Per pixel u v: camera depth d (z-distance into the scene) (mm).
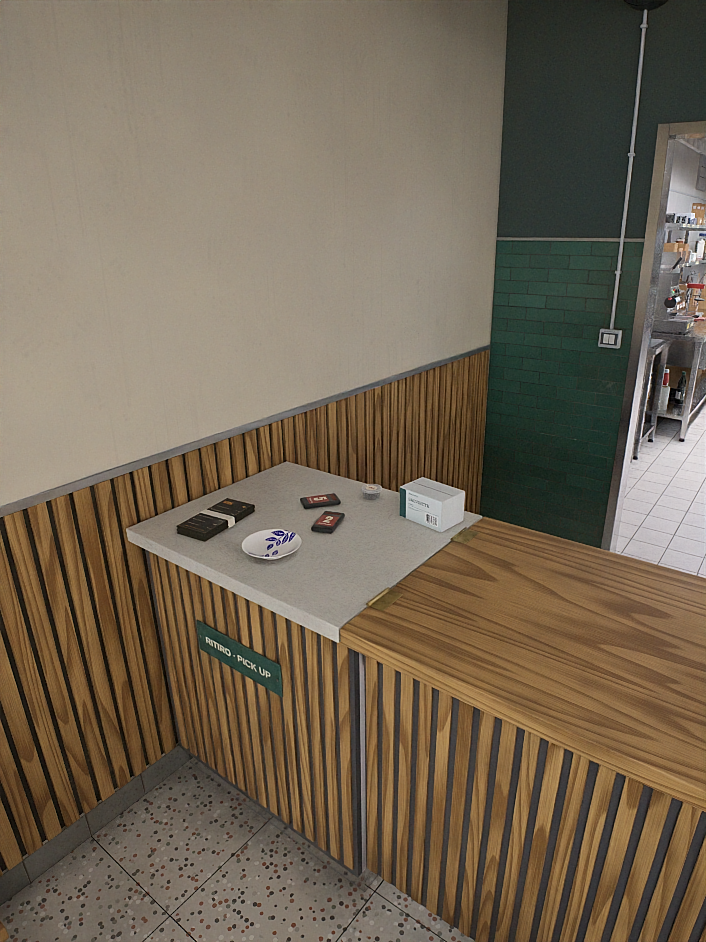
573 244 2854
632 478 4412
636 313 2772
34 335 1378
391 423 2657
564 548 1527
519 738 1132
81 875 1691
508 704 1026
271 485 1944
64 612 1586
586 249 2825
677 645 1157
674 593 1325
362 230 2230
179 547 1567
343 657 1324
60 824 1721
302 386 2155
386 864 1520
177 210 1603
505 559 1483
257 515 1739
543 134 2784
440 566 1458
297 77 1824
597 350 2937
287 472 2047
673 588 1344
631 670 1095
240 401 1936
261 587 1385
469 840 1296
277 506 1794
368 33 2025
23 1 1193
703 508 3914
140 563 1751
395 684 1297
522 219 2969
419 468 2942
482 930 1365
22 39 1210
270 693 1550
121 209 1478
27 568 1478
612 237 2742
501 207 3014
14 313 1332
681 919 1016
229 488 1927
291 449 2171
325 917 1583
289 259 1970
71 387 1478
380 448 2630
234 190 1736
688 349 5392
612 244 2748
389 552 1527
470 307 3019
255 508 1784
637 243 2682
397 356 2593
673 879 1003
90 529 1598
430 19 2275
